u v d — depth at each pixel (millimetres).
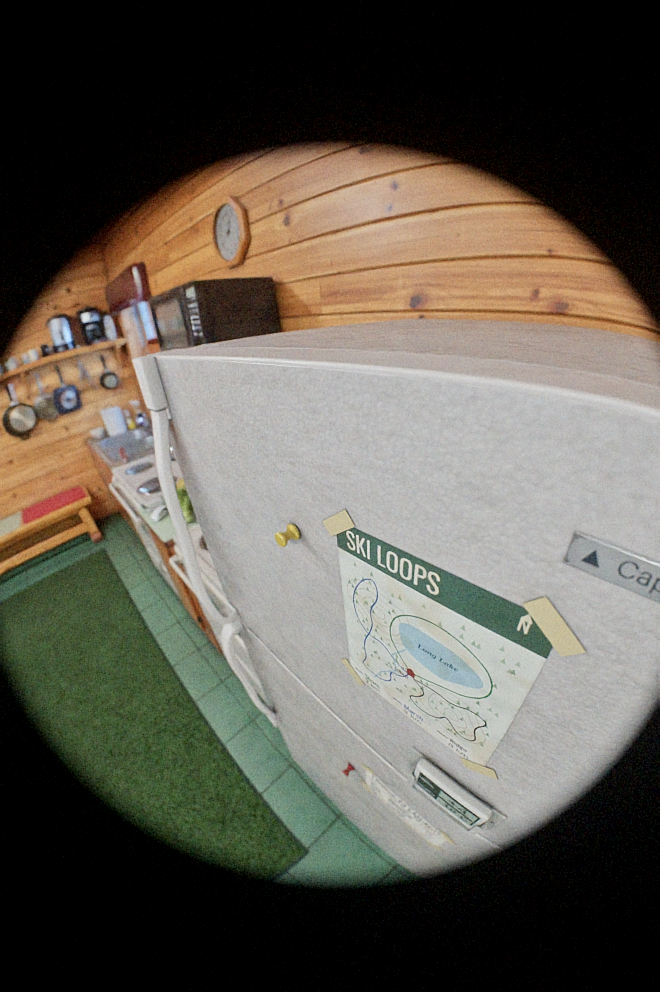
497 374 157
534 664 202
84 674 1823
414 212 777
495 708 248
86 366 2811
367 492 248
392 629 304
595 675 172
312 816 1232
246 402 317
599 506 138
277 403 281
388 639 317
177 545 1460
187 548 598
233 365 304
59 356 2471
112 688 1751
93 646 2005
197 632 2100
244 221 1180
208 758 1441
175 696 1717
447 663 266
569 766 214
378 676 371
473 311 810
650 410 109
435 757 366
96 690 1735
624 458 123
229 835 1157
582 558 152
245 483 401
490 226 674
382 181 781
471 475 180
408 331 458
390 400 197
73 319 2582
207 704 1683
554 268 630
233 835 1158
